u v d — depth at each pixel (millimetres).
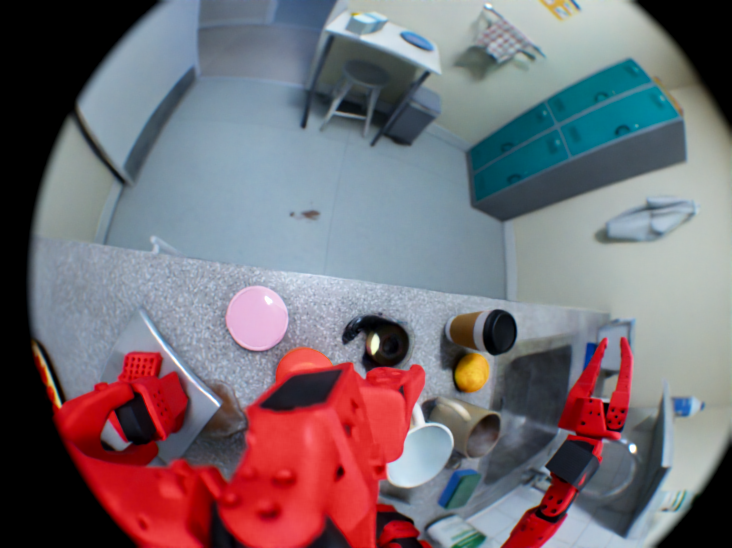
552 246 1507
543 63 763
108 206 469
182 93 674
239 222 976
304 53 1189
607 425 102
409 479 210
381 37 622
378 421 93
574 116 871
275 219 1072
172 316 185
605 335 789
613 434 92
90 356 87
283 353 250
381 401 93
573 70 705
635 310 872
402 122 1308
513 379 708
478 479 338
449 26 684
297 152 1150
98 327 108
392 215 1409
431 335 354
